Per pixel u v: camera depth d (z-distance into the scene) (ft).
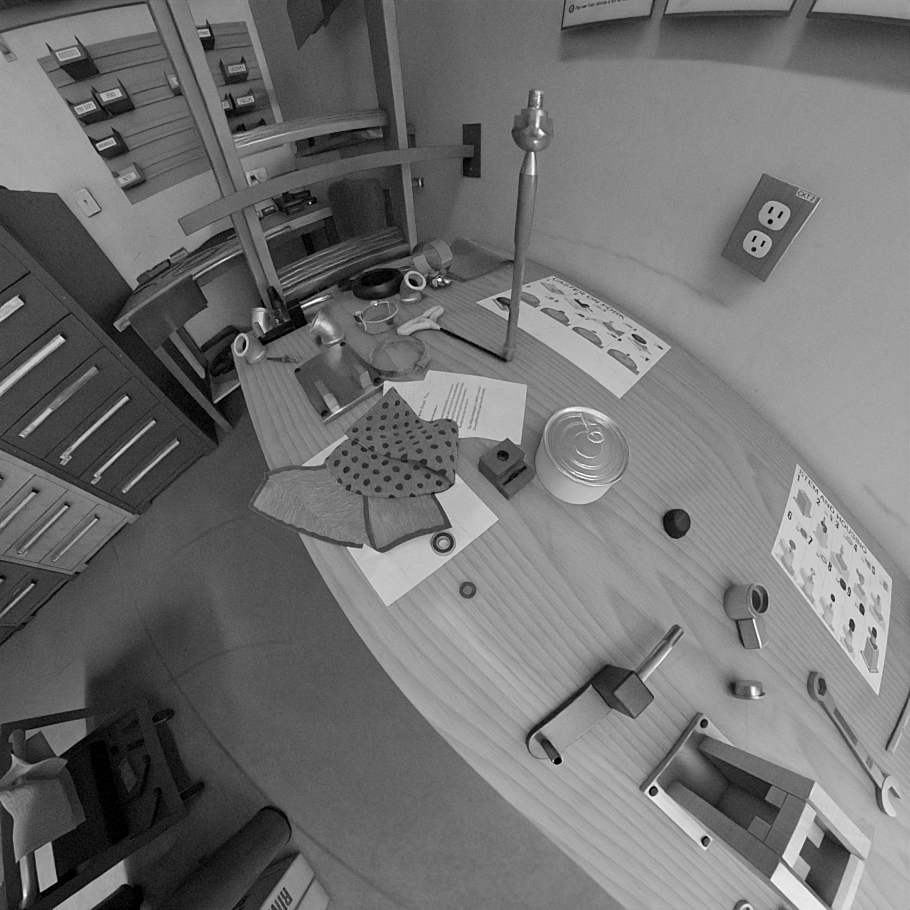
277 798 1.874
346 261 1.800
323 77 1.507
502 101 0.985
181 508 3.875
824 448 0.835
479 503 0.894
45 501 2.082
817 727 0.391
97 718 1.885
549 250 1.659
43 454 1.862
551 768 0.502
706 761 0.422
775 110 0.336
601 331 1.339
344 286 1.573
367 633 0.710
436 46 0.859
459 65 0.908
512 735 0.562
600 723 0.556
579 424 0.865
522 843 1.693
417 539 0.843
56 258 1.232
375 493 0.835
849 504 0.783
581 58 0.592
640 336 1.339
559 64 0.663
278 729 2.368
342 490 0.896
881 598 0.536
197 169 2.339
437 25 0.742
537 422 1.043
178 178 2.246
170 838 1.301
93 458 2.519
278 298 1.341
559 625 0.711
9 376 1.205
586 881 1.349
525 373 1.168
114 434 2.659
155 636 2.743
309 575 3.432
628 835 0.365
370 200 2.201
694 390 1.148
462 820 1.888
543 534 0.843
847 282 0.476
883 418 0.543
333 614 3.196
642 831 0.364
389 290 1.469
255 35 1.386
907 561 0.552
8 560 1.790
